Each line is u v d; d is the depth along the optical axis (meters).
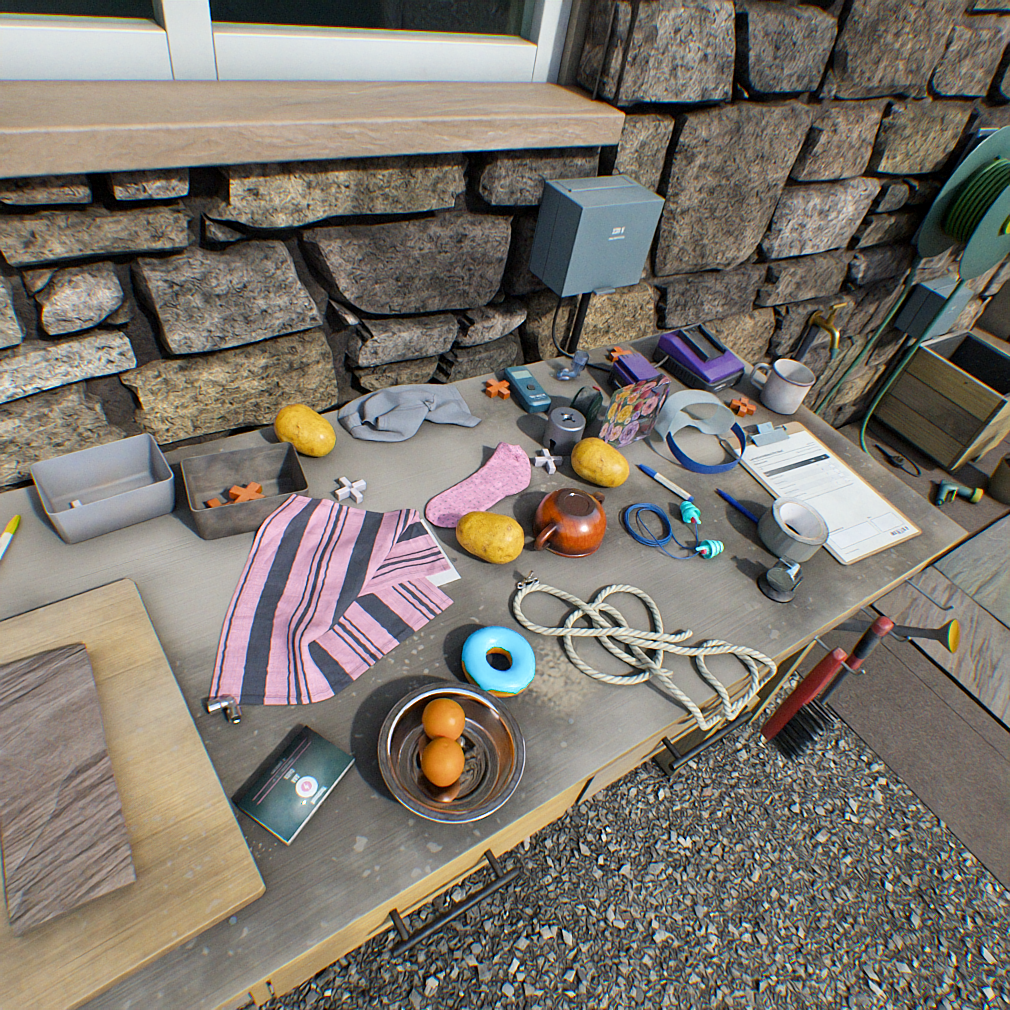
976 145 1.974
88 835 0.658
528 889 1.478
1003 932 1.582
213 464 1.005
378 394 1.216
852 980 1.459
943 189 1.935
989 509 2.729
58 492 0.970
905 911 1.578
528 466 1.184
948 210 2.020
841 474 1.335
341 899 0.692
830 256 2.011
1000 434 2.856
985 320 3.940
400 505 1.084
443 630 0.937
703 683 0.949
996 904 1.626
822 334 2.306
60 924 0.622
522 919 1.435
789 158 1.587
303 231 1.094
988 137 1.883
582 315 1.502
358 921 0.687
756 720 1.868
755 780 1.745
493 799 0.745
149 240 0.936
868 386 2.884
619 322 1.632
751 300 1.960
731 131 1.422
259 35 0.962
